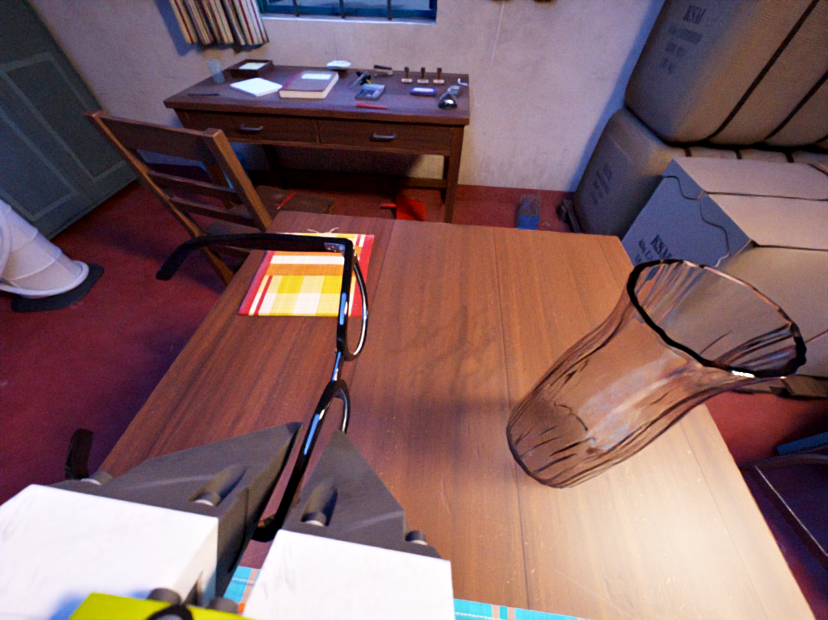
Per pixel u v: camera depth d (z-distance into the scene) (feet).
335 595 0.204
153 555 0.201
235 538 0.285
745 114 3.578
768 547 0.786
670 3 4.068
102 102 6.464
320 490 0.304
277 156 6.961
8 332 4.665
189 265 5.680
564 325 1.239
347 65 5.264
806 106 3.479
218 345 1.156
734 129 3.708
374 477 0.344
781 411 4.026
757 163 3.531
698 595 0.725
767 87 3.364
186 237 6.214
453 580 0.737
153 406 1.001
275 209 4.331
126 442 0.929
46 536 0.197
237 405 1.007
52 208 5.687
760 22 2.974
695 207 3.240
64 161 5.800
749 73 3.278
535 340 1.190
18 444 3.638
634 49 4.901
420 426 0.971
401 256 1.500
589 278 1.418
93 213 6.712
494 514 0.823
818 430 3.872
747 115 3.579
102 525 0.210
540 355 1.146
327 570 0.216
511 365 1.117
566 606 0.710
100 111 2.707
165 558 0.201
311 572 0.213
